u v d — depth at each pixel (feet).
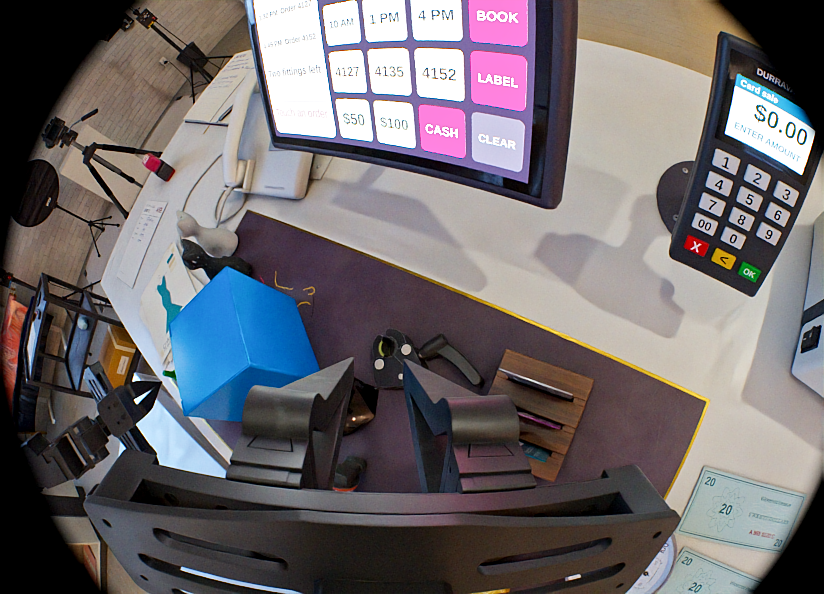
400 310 1.315
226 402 1.126
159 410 2.206
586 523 0.213
